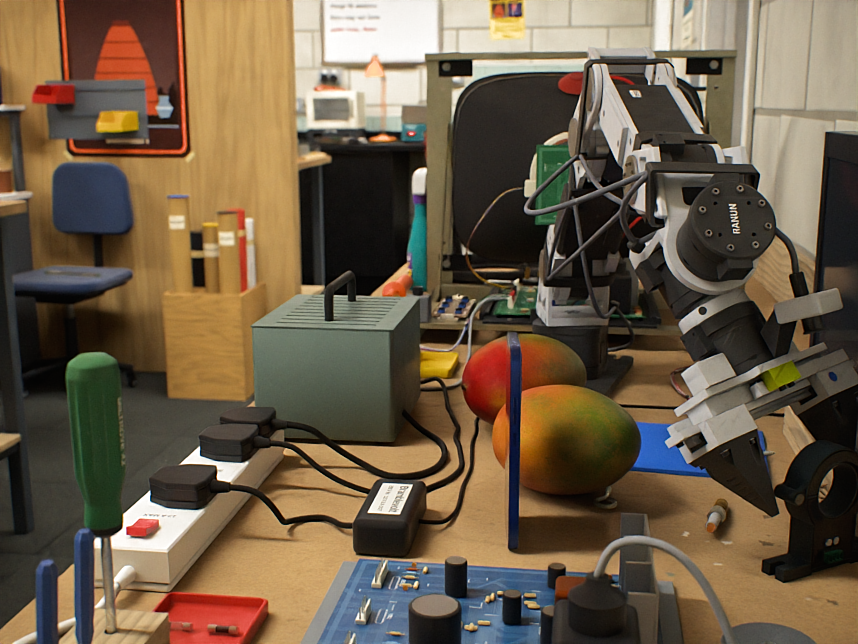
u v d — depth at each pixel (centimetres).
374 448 107.7
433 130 184.0
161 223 440.0
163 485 82.8
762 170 216.3
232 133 427.3
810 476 76.7
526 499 93.8
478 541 84.9
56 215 436.8
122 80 429.2
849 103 146.2
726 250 73.8
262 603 72.7
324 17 639.7
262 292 429.9
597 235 100.6
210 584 77.5
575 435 87.8
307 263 614.9
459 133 175.8
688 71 175.4
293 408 108.6
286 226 432.1
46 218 447.3
